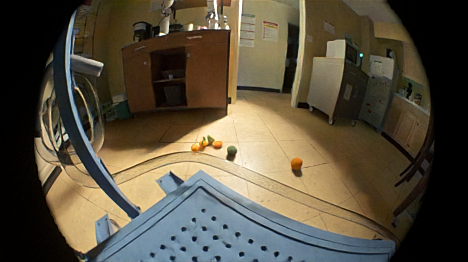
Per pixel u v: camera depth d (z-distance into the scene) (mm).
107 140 717
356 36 1030
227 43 909
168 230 189
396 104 695
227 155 720
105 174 139
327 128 1164
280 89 2916
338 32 1079
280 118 1306
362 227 215
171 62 1268
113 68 1081
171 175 408
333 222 306
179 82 1426
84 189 262
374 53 958
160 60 1065
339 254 105
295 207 414
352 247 100
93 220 170
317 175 568
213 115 1275
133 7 638
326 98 1242
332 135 1015
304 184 523
